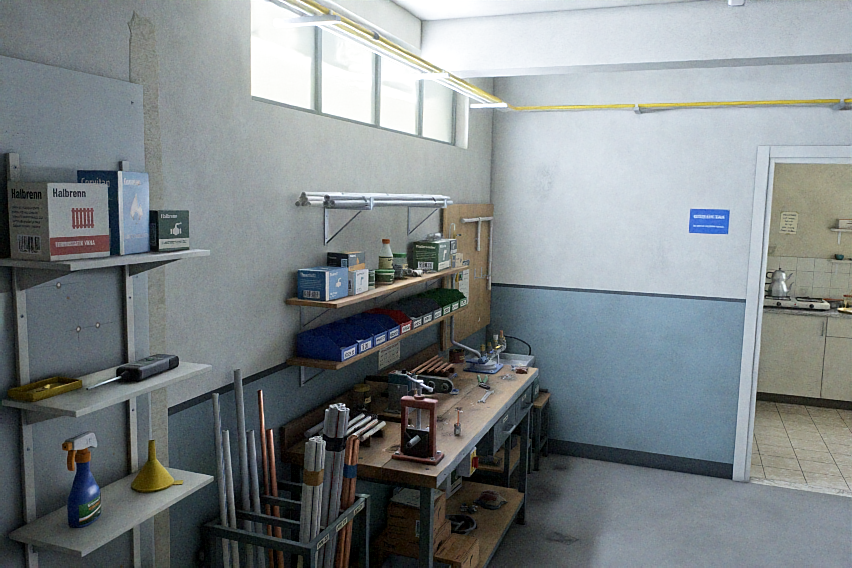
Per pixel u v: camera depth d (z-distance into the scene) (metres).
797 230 6.896
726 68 4.539
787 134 4.456
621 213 4.861
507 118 5.069
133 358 1.878
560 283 5.059
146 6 1.884
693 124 4.642
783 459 5.188
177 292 2.068
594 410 5.068
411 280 3.285
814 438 5.667
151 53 1.909
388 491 3.686
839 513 4.301
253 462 2.396
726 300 4.683
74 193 1.485
